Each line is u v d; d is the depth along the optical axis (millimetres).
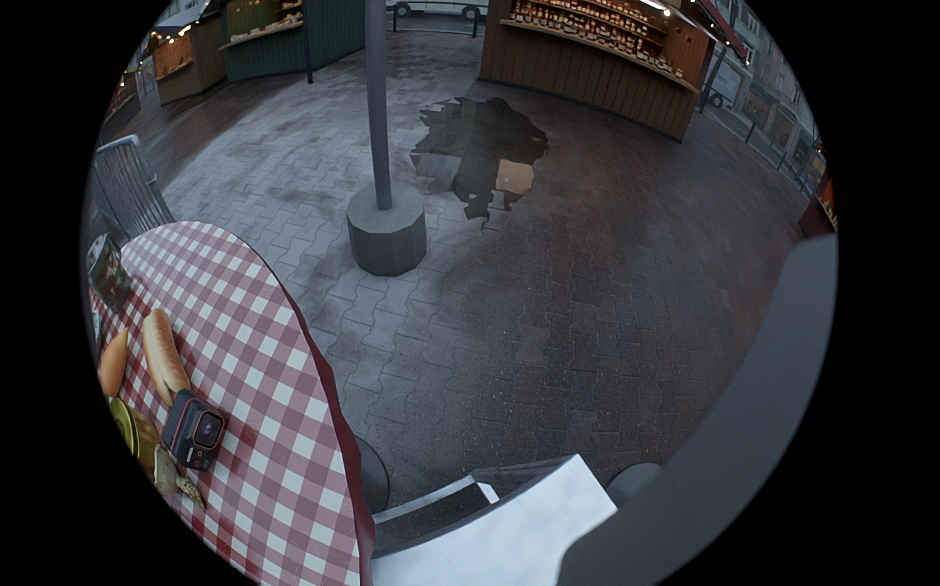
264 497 141
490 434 1100
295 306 283
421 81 3644
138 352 179
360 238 1416
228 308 248
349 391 1163
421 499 796
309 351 236
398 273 1573
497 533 217
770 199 3329
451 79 3777
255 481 148
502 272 1656
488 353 1347
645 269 1764
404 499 885
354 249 1540
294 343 239
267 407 195
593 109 3665
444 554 196
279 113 2941
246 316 247
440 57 4727
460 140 2563
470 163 2326
